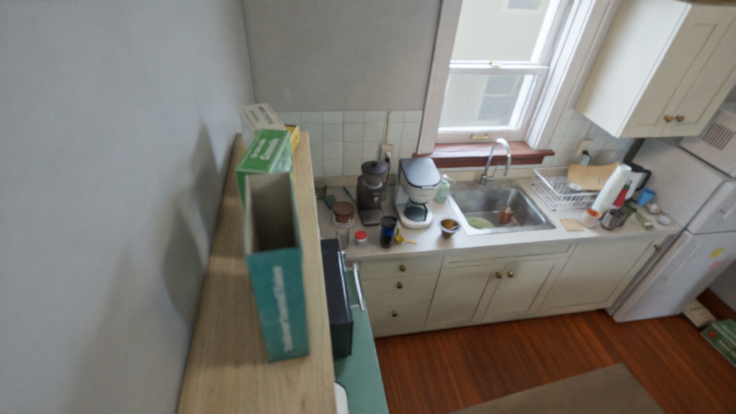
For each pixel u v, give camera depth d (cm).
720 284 267.1
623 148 239.4
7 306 24.5
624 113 180.3
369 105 189.1
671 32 155.4
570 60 191.5
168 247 53.7
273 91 175.7
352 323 123.4
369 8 160.0
